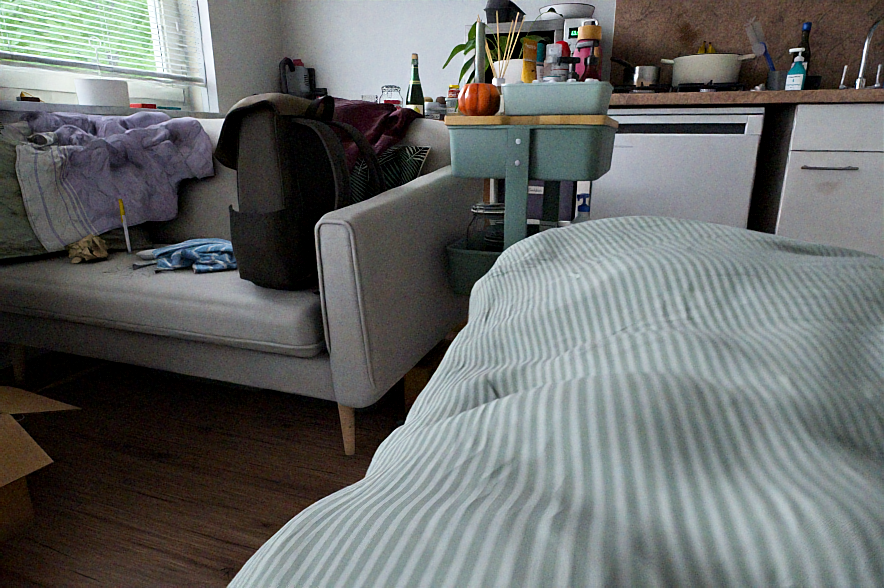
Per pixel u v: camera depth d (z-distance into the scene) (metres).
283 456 1.328
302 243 1.155
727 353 0.221
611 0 2.428
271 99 1.051
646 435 0.169
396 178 1.446
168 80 2.399
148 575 0.966
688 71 2.179
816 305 0.250
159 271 1.297
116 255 1.479
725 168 1.943
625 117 2.007
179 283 1.231
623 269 0.316
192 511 1.132
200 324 1.153
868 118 1.774
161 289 1.200
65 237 1.430
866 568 0.112
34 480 1.231
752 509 0.134
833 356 0.210
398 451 0.220
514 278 0.428
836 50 2.209
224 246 1.372
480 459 0.182
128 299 1.202
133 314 1.208
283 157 1.093
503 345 0.334
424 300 1.302
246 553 1.019
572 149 1.110
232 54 2.661
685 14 2.346
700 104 1.914
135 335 1.344
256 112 1.069
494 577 0.112
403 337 1.219
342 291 1.024
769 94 1.826
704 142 1.944
